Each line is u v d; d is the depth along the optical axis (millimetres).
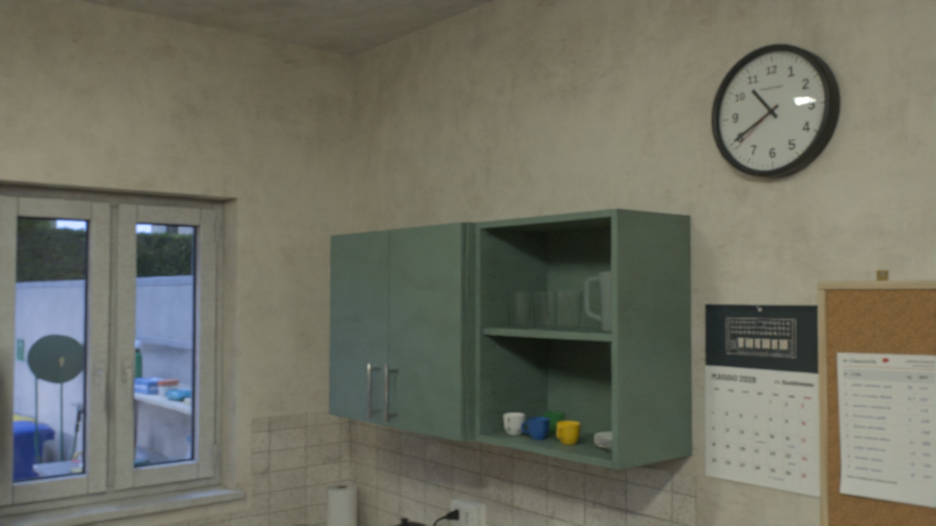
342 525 3155
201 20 2980
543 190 2573
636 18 2312
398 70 3177
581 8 2469
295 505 3214
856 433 1812
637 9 2310
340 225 3375
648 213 2056
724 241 2086
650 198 2262
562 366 2470
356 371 2740
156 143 2923
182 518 2949
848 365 1829
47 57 2711
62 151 2732
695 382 2142
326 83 3351
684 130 2183
